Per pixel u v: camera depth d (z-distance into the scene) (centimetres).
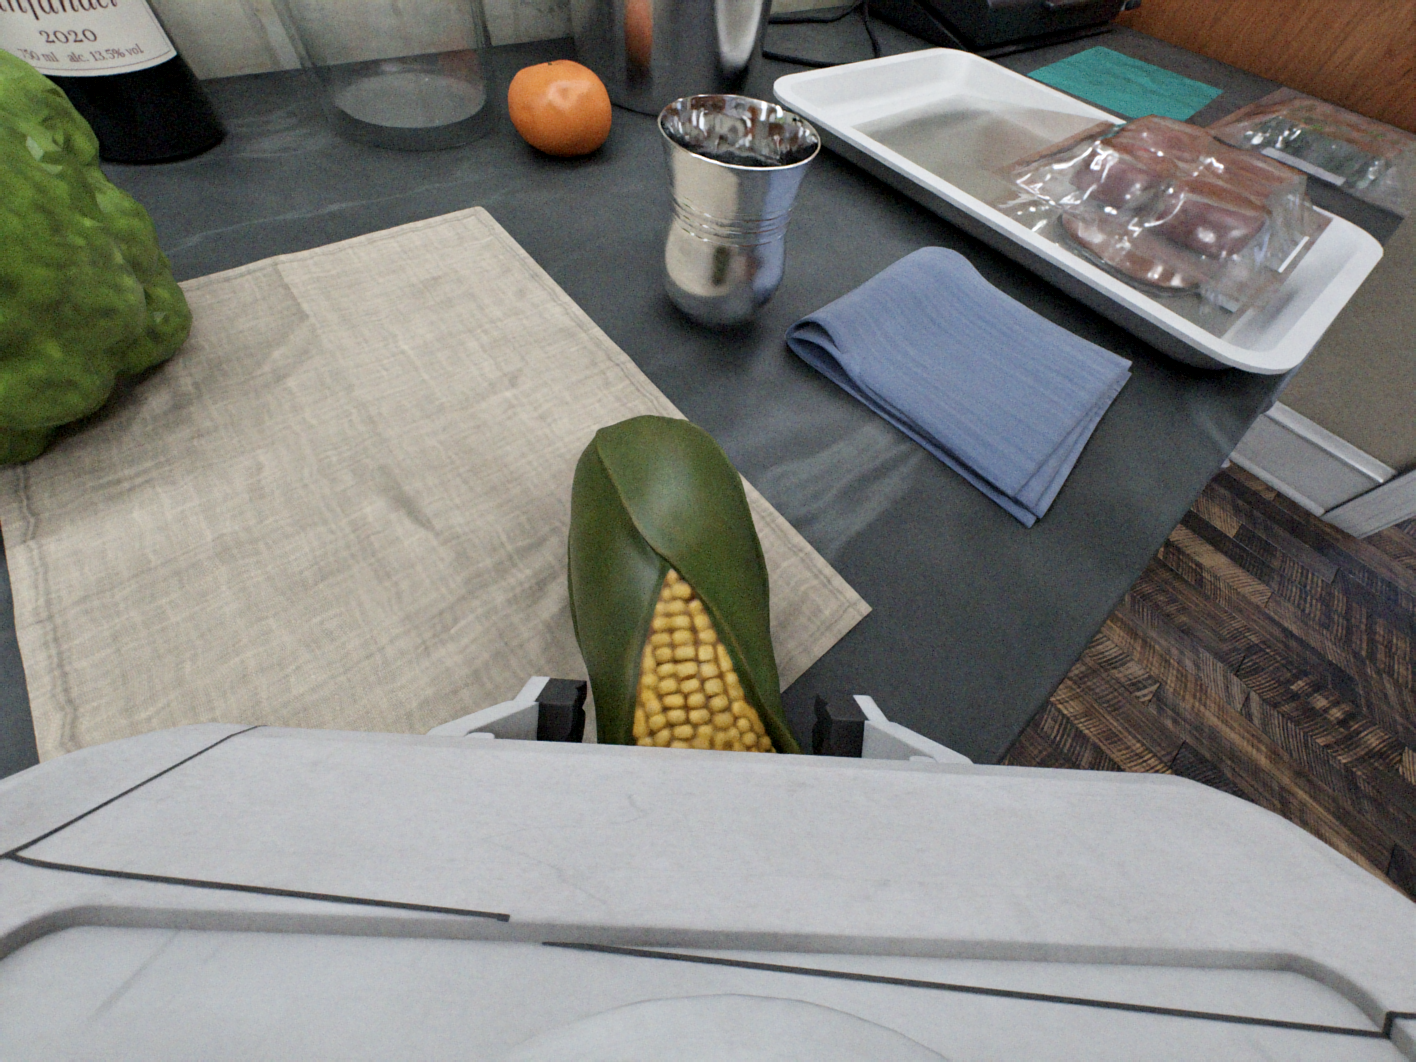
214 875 6.1
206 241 27.7
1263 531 147.2
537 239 31.3
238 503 19.4
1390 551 148.4
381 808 7.3
